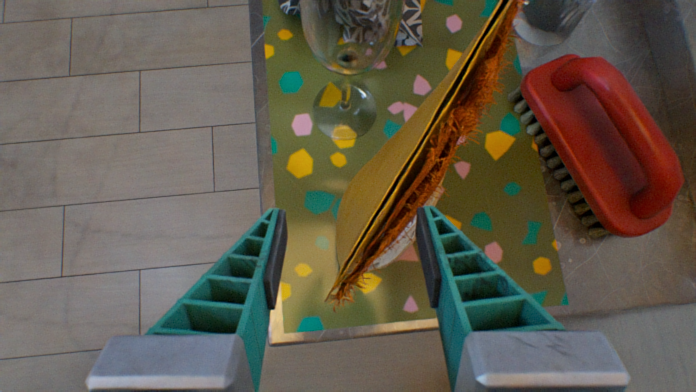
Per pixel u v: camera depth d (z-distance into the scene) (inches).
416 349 45.79
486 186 15.04
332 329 14.01
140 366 3.16
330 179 15.00
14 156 49.60
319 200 14.84
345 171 15.07
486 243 14.61
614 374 3.01
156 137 50.37
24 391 44.27
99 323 45.83
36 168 49.34
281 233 5.12
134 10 53.89
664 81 15.88
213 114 51.09
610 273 14.54
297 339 13.93
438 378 45.21
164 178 49.33
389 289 14.23
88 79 51.80
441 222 5.14
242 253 4.84
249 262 4.51
